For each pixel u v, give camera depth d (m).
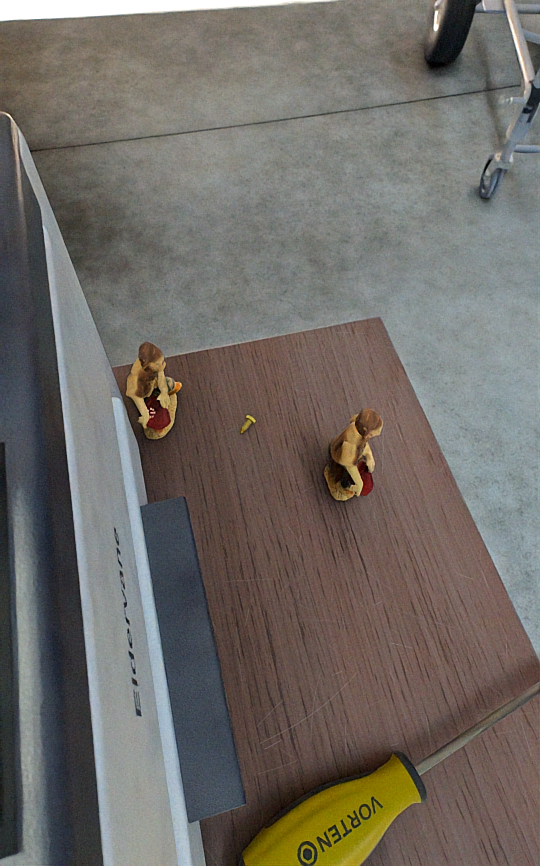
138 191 1.653
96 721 0.147
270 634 0.348
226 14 2.128
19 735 0.117
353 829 0.274
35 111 1.813
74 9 2.104
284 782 0.312
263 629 0.350
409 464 0.408
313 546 0.376
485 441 1.286
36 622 0.128
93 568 0.177
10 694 0.120
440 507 0.393
